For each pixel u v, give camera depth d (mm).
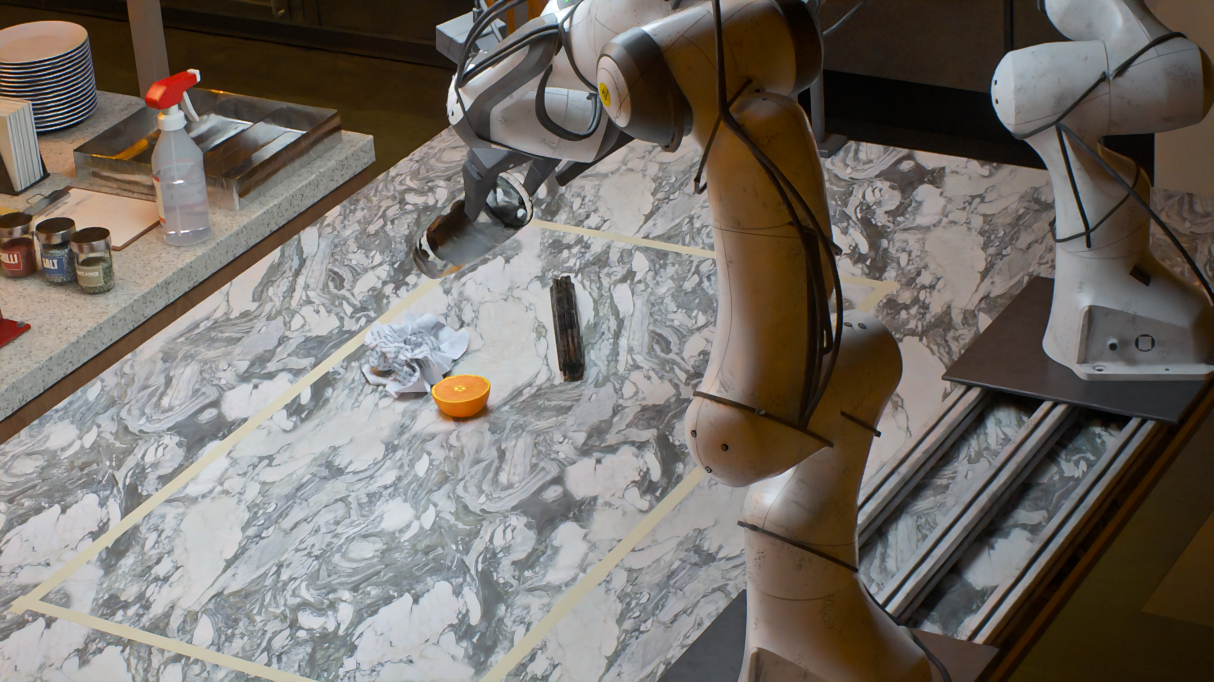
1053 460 3427
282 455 3616
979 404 3537
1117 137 6277
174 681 3194
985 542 3284
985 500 3304
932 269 3893
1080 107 3390
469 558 3361
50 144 4568
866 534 3307
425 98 6972
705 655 3074
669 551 3333
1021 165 6328
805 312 2754
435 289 3982
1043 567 3172
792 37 2766
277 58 7292
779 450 2763
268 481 3562
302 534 3444
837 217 4061
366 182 4491
